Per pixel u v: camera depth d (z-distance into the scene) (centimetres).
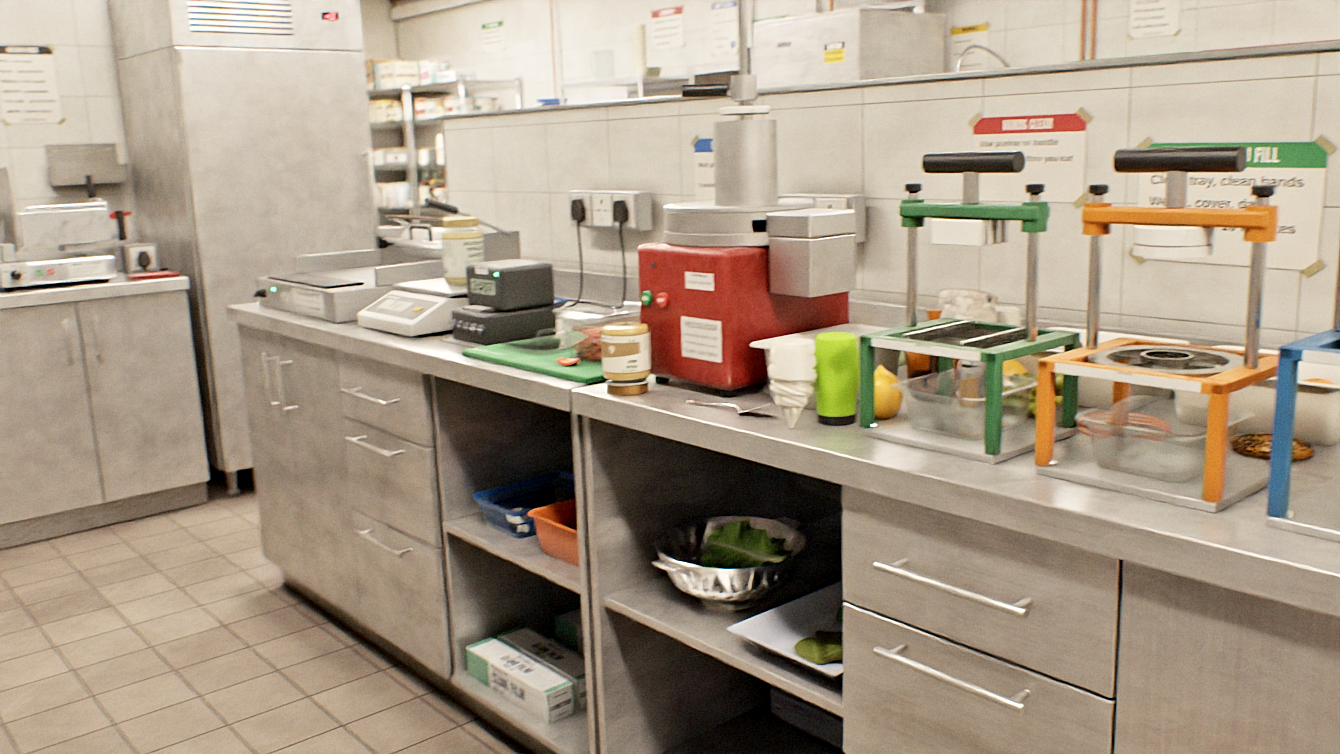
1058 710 137.2
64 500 402.9
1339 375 163.3
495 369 223.3
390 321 269.0
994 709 144.5
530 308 253.3
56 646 314.8
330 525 304.6
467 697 271.6
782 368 164.6
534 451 271.1
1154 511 127.7
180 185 424.7
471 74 812.7
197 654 306.6
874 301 245.2
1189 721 124.4
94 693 286.1
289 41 433.3
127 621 330.2
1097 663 132.1
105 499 412.0
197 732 264.9
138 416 415.8
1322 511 122.4
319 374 294.0
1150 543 122.5
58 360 395.7
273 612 333.2
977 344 152.7
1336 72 170.2
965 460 150.2
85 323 399.9
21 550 394.3
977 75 216.2
